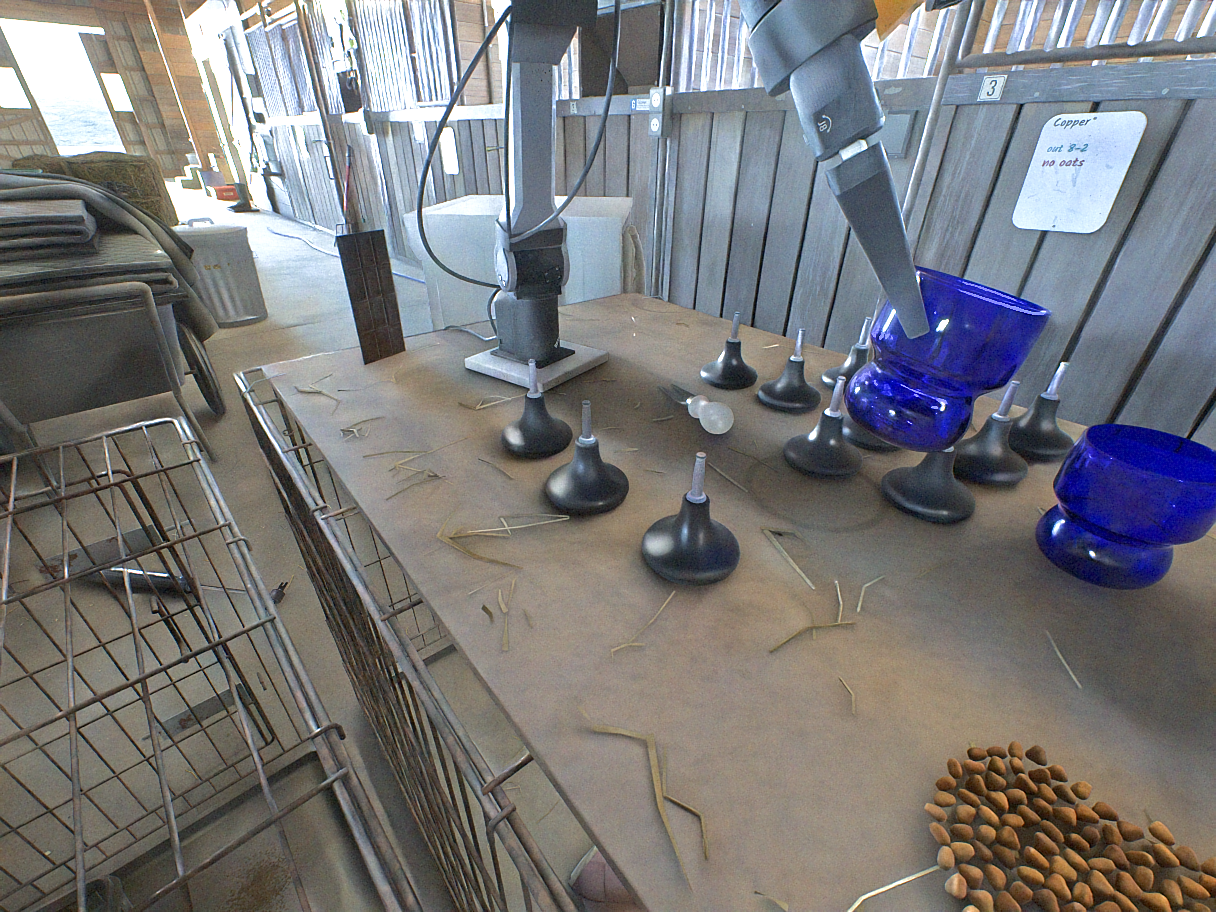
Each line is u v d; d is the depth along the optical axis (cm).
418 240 158.8
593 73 274.2
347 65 471.8
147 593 144.9
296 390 67.7
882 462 54.0
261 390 260.1
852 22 26.3
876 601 37.7
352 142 522.2
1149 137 132.6
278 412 239.8
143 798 100.3
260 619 40.3
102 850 85.4
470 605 37.0
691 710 30.4
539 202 62.9
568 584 38.8
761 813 25.8
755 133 214.1
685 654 33.7
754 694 31.3
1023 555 42.0
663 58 229.5
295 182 709.8
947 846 24.6
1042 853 23.8
